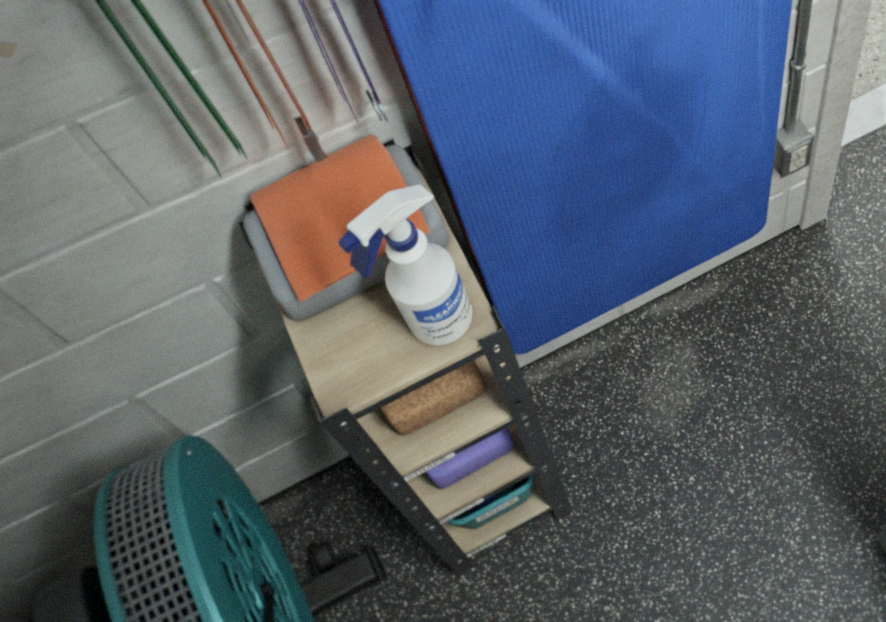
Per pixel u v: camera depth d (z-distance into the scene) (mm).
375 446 1495
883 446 2259
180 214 1434
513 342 2049
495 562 2163
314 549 2128
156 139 1310
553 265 1891
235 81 1302
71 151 1257
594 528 2191
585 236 1867
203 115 1318
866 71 2725
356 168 1458
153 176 1356
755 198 2090
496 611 2118
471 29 1316
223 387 1816
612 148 1689
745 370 2347
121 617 1403
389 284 1321
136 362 1640
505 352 1470
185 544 1446
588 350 2378
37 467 1724
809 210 2442
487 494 1882
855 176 2577
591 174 1718
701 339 2385
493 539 2099
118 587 1427
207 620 1410
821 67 1994
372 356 1419
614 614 2110
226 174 1425
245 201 1478
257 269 1610
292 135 1424
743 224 2156
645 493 2223
